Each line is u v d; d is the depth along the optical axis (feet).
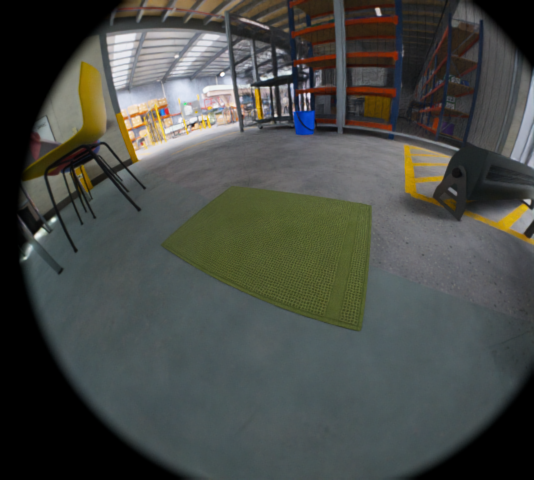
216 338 0.727
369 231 1.342
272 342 0.726
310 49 5.178
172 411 0.358
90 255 1.190
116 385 0.339
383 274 1.006
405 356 0.579
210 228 1.501
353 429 0.352
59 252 1.183
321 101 12.485
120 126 6.231
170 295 0.922
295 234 1.371
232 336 0.744
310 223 1.476
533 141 1.371
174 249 1.282
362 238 1.284
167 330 0.719
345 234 1.335
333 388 0.524
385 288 0.922
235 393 0.503
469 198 1.185
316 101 12.710
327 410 0.442
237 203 1.843
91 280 0.902
